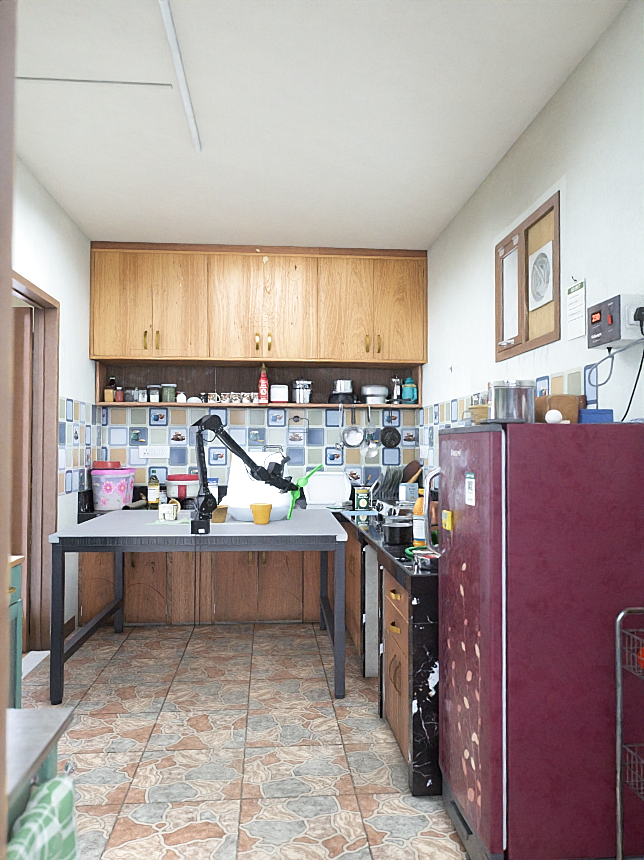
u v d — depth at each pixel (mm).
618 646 1669
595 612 1781
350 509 4835
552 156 2827
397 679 2738
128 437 5224
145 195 3959
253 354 4915
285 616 4657
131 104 2907
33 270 3664
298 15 2305
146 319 4856
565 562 1777
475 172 3617
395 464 5393
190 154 3403
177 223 4454
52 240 3985
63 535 3188
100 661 3822
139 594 4578
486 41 2450
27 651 4006
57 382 4063
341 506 5063
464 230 4090
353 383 5380
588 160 2508
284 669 3692
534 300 3010
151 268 4867
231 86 2760
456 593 2022
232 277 4915
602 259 2400
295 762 2604
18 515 3989
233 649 4054
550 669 1768
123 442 5220
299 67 2621
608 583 1786
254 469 3468
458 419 4178
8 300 641
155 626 4570
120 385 5227
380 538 3301
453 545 2058
